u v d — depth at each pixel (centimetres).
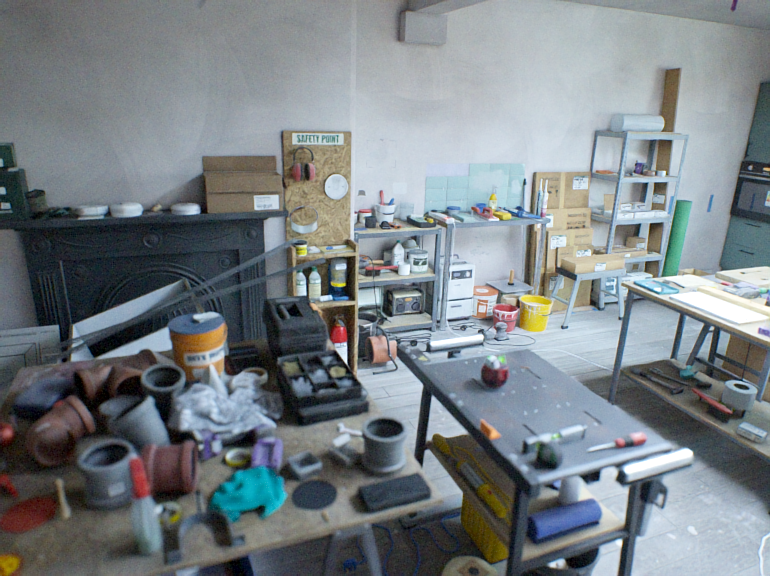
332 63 304.4
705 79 533.9
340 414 183.5
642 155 534.0
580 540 180.1
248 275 317.4
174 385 174.5
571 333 461.8
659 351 432.2
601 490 270.3
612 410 192.2
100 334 243.1
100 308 296.7
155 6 264.7
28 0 245.4
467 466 207.3
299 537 133.9
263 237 314.6
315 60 300.6
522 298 472.7
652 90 513.8
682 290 314.2
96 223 268.7
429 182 456.4
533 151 485.8
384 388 361.8
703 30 514.3
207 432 161.2
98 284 292.9
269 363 221.6
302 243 312.8
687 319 502.9
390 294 458.1
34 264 275.0
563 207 507.6
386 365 394.0
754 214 580.3
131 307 280.8
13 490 142.4
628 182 486.1
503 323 442.8
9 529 131.2
